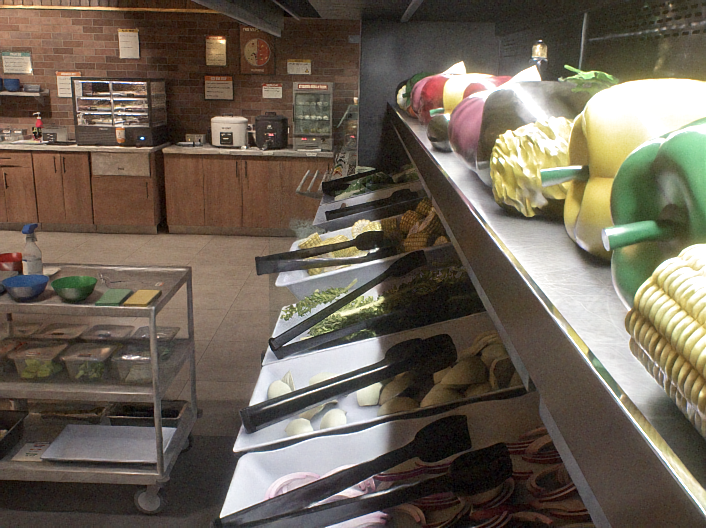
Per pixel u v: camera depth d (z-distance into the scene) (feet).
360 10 6.179
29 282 8.551
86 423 9.826
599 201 1.127
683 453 0.596
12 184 23.318
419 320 3.147
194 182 23.380
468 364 2.451
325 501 2.065
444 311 3.228
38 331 14.881
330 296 3.460
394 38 7.162
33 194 23.393
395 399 2.497
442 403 2.271
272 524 1.811
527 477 1.955
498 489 1.915
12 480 9.514
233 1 4.476
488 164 1.817
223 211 23.625
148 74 24.630
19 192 23.386
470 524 1.826
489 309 1.420
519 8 5.658
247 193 23.438
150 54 24.444
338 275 3.804
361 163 7.516
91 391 8.289
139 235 23.665
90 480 8.599
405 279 3.710
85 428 9.458
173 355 9.514
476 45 7.162
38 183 23.288
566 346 0.755
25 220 23.643
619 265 0.933
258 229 23.967
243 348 14.236
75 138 23.309
